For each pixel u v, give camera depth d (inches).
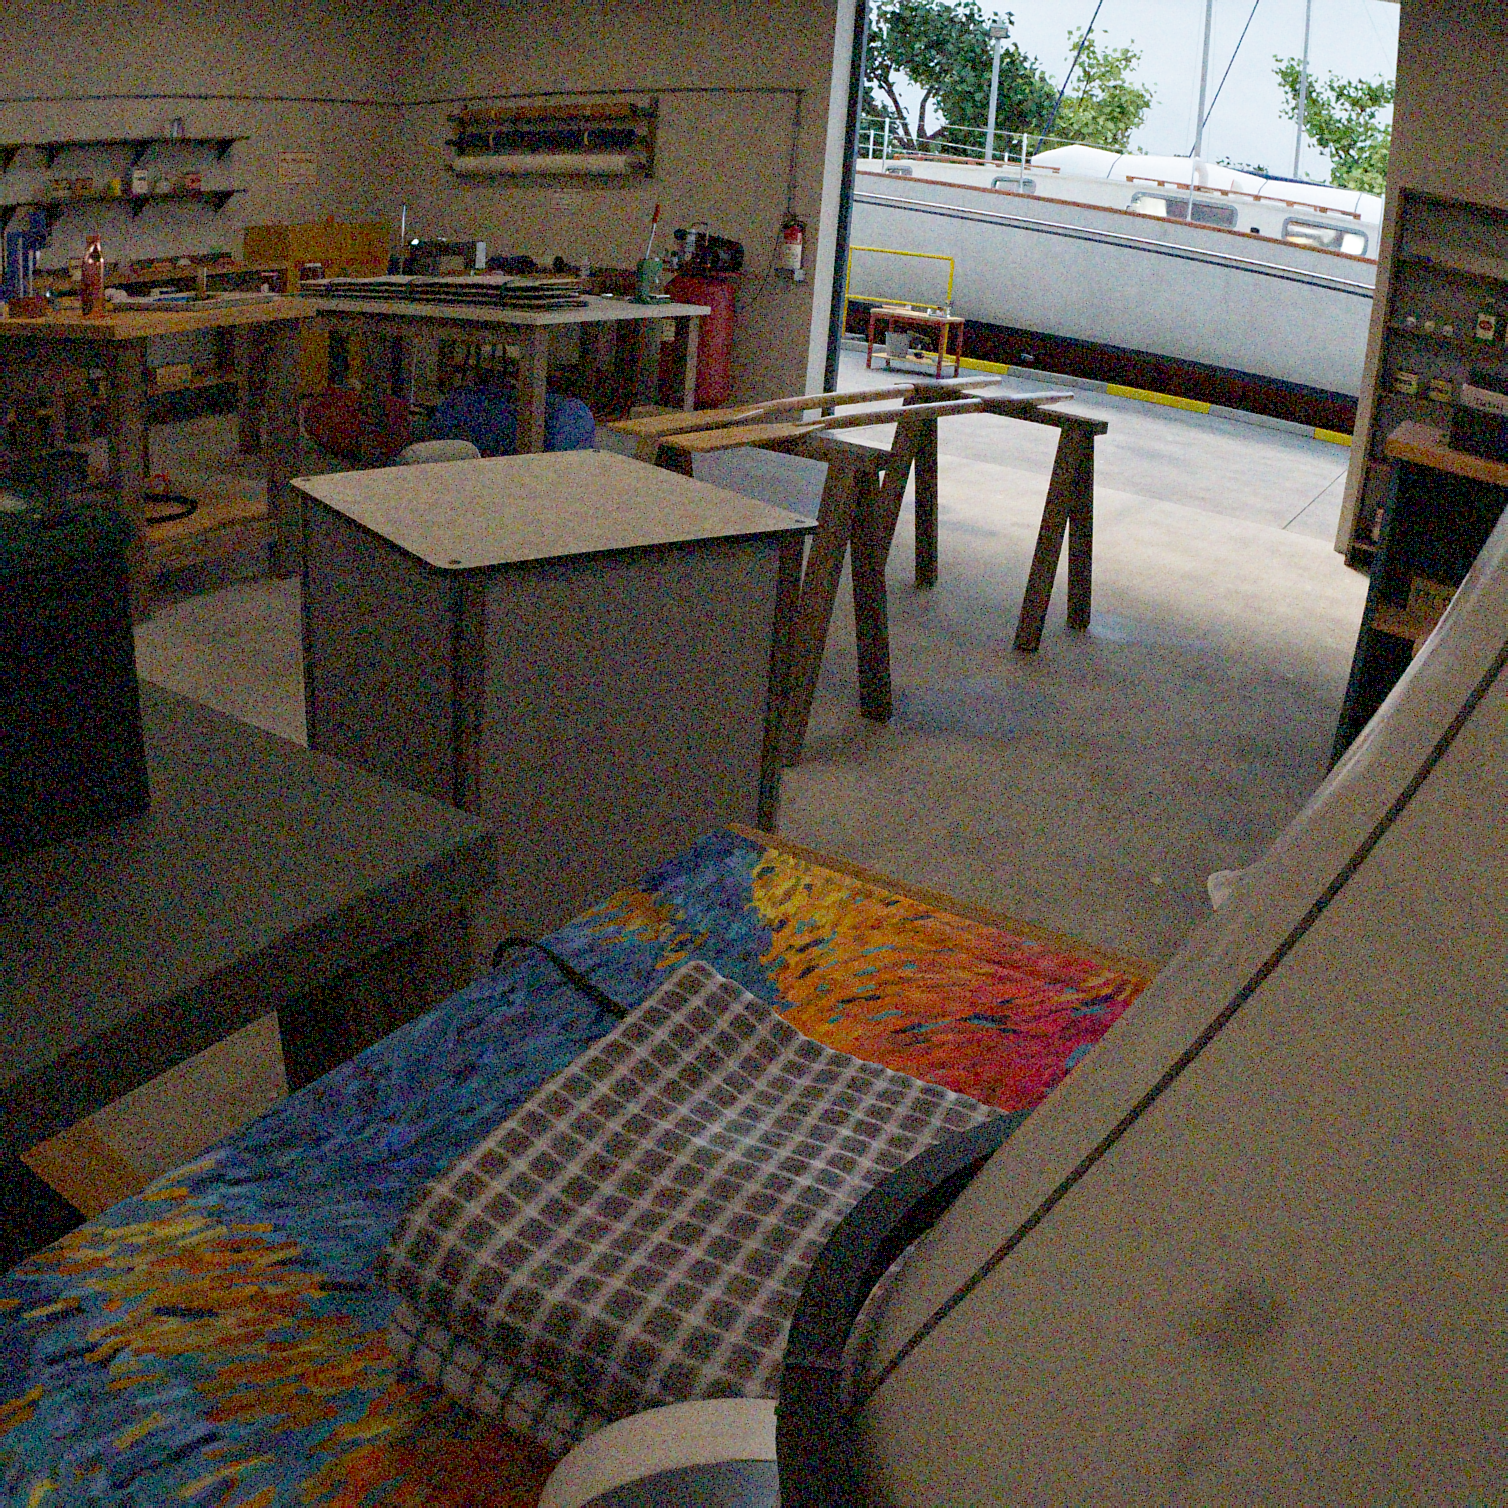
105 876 28.70
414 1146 18.17
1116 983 23.74
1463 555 118.76
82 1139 51.13
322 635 57.11
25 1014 23.36
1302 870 2.43
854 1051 21.33
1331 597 195.21
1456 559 119.31
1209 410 417.08
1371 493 222.84
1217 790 119.18
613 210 290.00
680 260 268.72
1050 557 150.15
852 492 111.37
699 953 23.77
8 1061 21.93
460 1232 13.03
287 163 289.66
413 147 314.94
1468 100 186.74
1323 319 382.22
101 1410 12.77
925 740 124.68
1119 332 428.46
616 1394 11.85
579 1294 12.50
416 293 206.17
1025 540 206.77
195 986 25.29
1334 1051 2.00
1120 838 108.09
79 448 239.67
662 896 25.46
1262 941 2.40
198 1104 67.18
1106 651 155.84
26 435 186.89
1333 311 379.20
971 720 130.53
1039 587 151.17
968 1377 2.35
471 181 308.66
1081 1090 2.77
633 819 53.46
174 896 28.25
